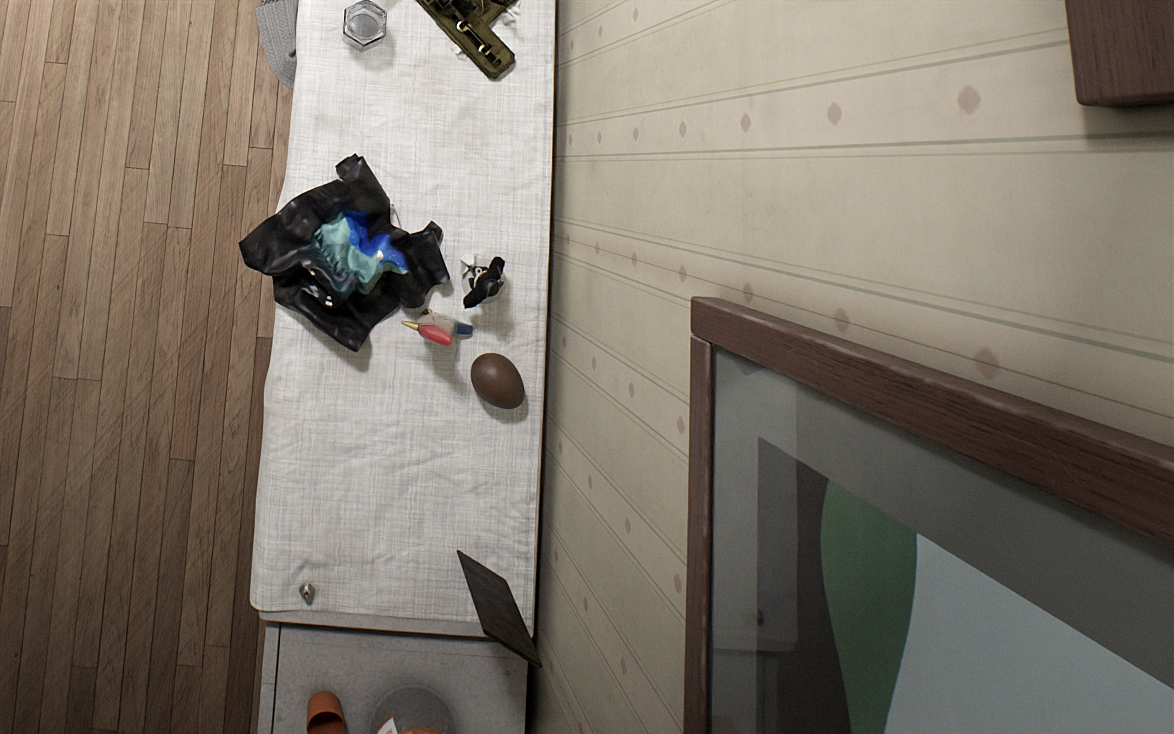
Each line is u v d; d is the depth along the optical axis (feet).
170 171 5.979
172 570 5.380
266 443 3.211
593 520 2.676
